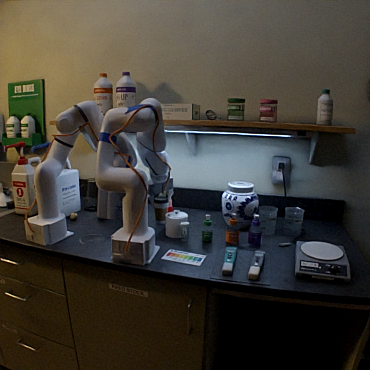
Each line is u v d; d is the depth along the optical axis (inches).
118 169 36.10
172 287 34.82
